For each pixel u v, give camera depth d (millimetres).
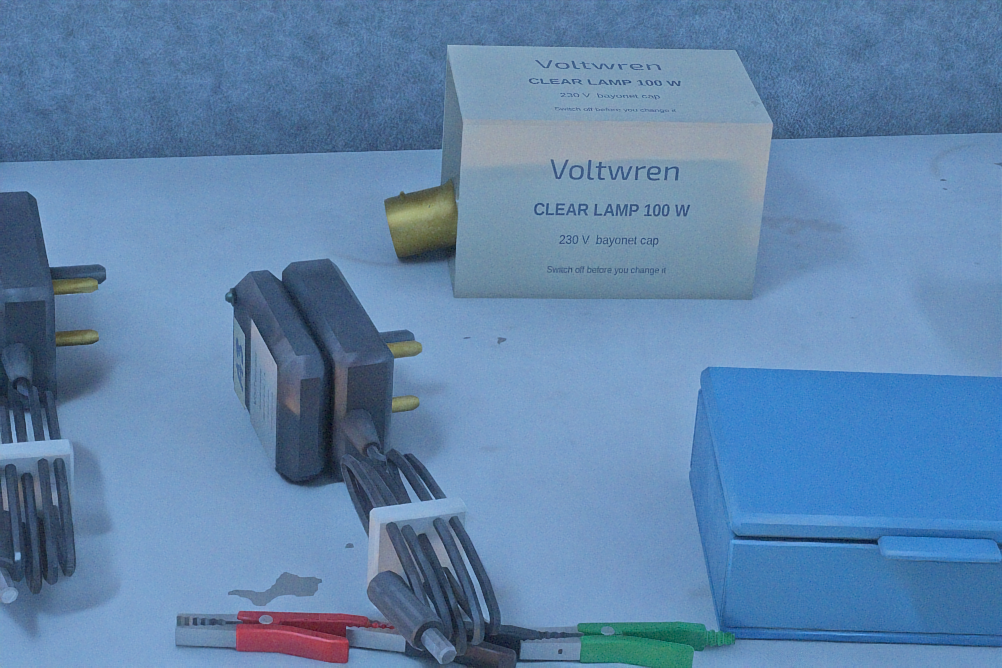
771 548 638
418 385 768
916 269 866
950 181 938
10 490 650
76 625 641
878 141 970
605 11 926
